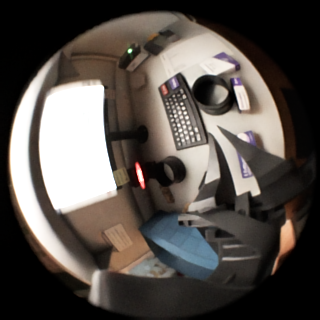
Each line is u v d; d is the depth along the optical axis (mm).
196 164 299
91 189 207
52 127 109
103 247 301
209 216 54
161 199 489
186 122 269
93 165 215
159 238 255
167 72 246
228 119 187
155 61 249
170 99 273
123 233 411
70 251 93
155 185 491
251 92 102
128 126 462
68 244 112
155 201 537
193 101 228
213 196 50
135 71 357
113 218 391
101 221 340
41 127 74
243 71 78
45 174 102
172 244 219
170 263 294
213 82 157
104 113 227
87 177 202
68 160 162
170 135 341
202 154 275
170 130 334
